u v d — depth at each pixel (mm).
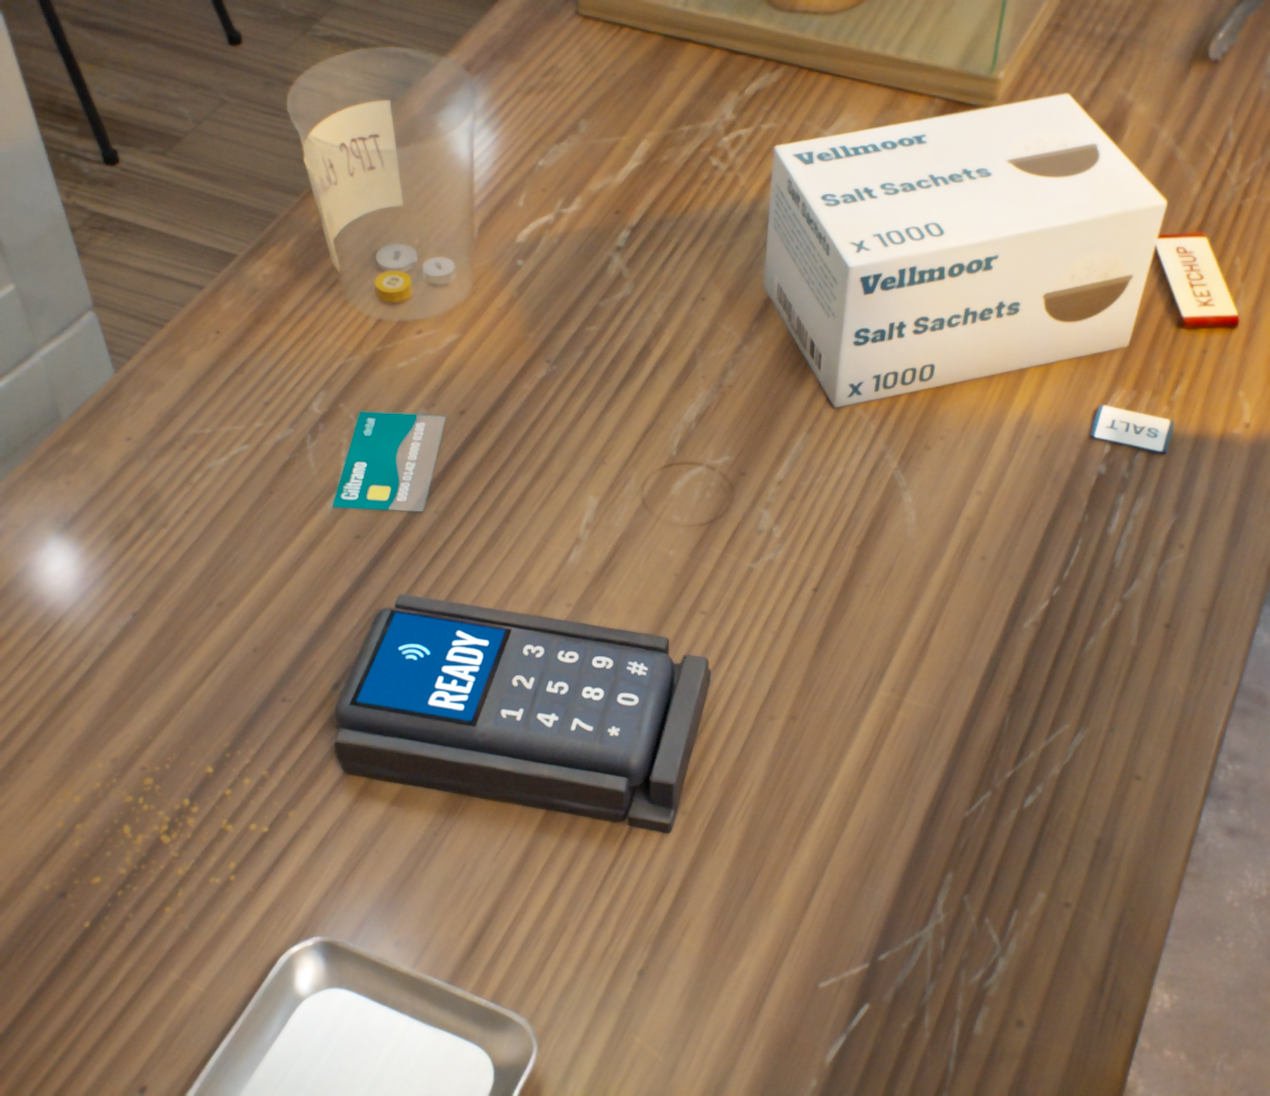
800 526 1020
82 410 1091
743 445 1068
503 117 1321
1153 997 1836
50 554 1005
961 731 914
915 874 854
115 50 3136
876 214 1045
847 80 1355
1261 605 978
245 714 923
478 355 1128
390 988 804
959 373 1100
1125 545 1008
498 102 1335
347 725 883
